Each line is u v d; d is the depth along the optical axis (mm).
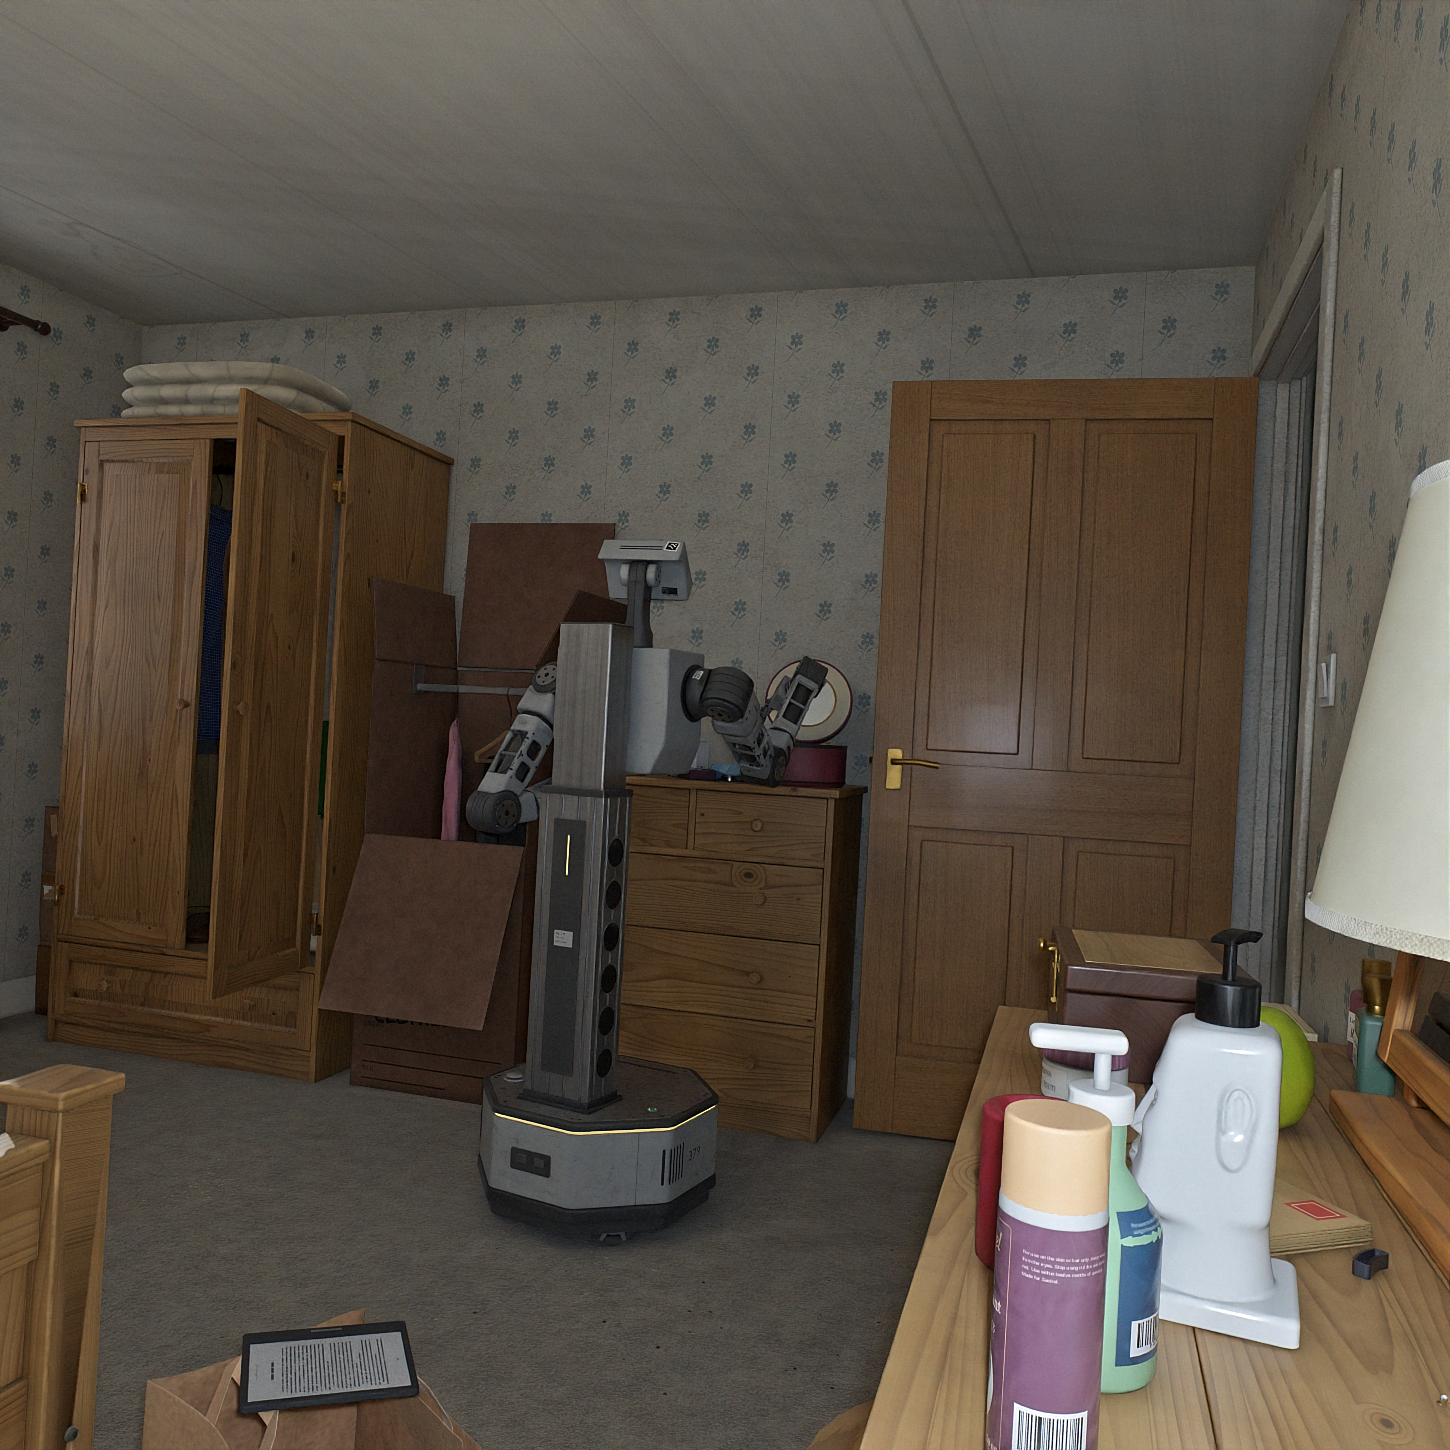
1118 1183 580
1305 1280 703
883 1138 3167
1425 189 1550
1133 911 3069
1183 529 3059
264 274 3718
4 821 3849
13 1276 1180
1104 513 3101
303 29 2367
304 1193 2602
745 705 2556
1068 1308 483
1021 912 3136
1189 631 3058
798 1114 3106
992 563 3161
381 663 3418
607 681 2464
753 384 3646
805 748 3159
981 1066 1134
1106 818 3084
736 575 3649
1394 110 1743
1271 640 3033
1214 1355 609
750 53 2366
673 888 3216
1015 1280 491
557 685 2523
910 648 3199
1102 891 3087
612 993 2503
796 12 2224
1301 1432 543
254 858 3073
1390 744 472
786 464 3611
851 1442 1026
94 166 3027
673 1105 2514
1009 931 3142
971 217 3047
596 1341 2044
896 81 2438
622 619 3588
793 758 3161
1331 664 1939
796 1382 1949
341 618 3383
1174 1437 533
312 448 3257
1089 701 3102
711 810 3190
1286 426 3033
